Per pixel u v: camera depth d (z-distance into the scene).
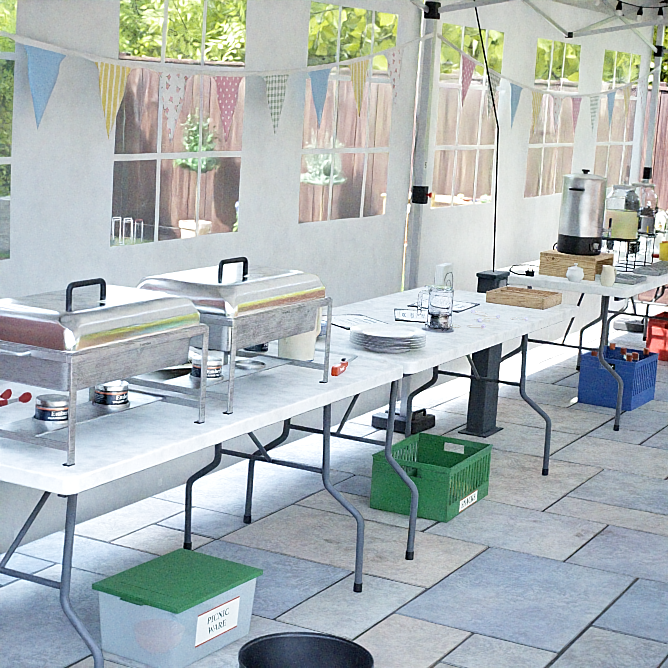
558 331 9.294
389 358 4.921
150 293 3.753
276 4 5.630
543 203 8.706
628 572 5.174
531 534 5.552
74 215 4.710
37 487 3.294
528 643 4.447
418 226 6.969
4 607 4.473
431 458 6.137
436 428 7.190
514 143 8.182
